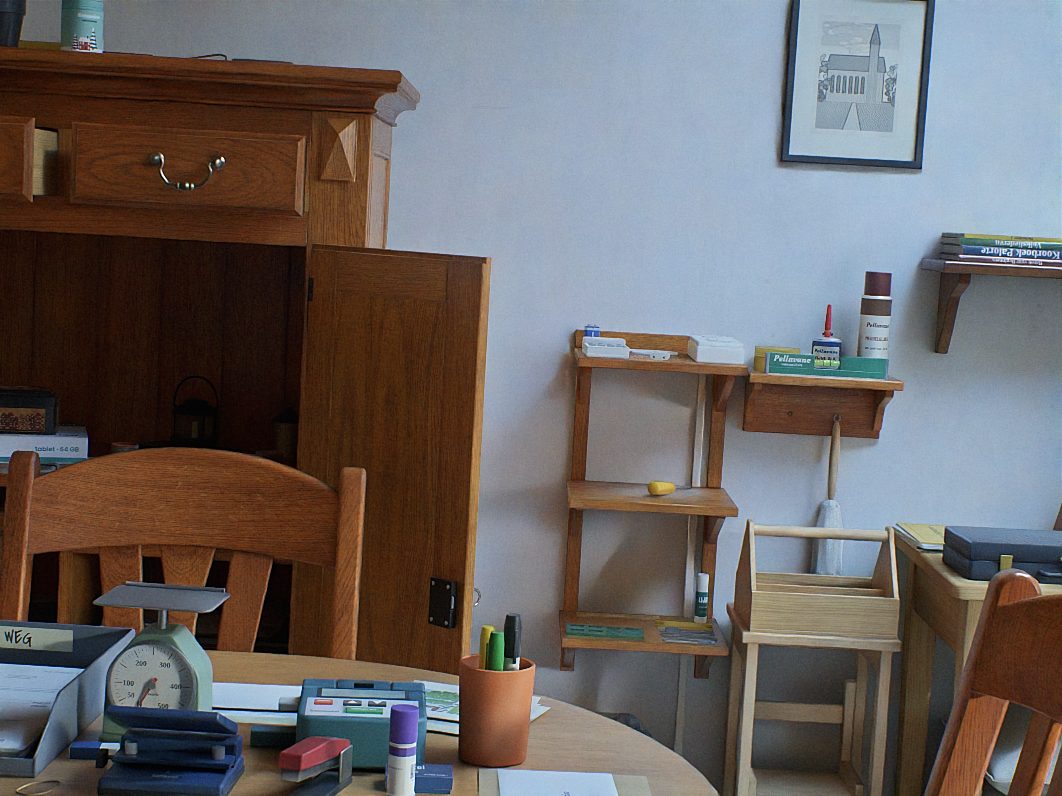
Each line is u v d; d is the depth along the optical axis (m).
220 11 3.590
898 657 3.718
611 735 1.958
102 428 3.590
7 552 2.349
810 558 3.698
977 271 3.444
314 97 3.052
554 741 1.924
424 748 1.798
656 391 3.665
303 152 2.971
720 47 3.600
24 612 2.358
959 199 3.630
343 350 3.017
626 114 3.612
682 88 3.607
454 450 2.852
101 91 3.054
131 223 3.079
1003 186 3.628
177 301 3.566
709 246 3.637
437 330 2.872
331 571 3.055
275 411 3.588
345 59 3.600
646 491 3.574
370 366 2.975
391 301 2.938
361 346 2.988
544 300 3.646
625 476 3.681
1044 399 3.669
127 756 1.710
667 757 1.890
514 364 3.659
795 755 3.737
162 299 3.566
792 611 3.410
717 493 3.601
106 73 3.013
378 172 3.344
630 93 3.608
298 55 3.599
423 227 3.632
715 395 3.651
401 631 2.948
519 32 3.596
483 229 3.633
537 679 3.720
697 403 3.654
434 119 3.612
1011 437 3.676
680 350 3.641
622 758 1.878
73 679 1.825
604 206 3.629
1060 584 3.184
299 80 3.015
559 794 1.737
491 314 3.649
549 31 3.596
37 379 3.580
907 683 3.624
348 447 3.017
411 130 3.613
